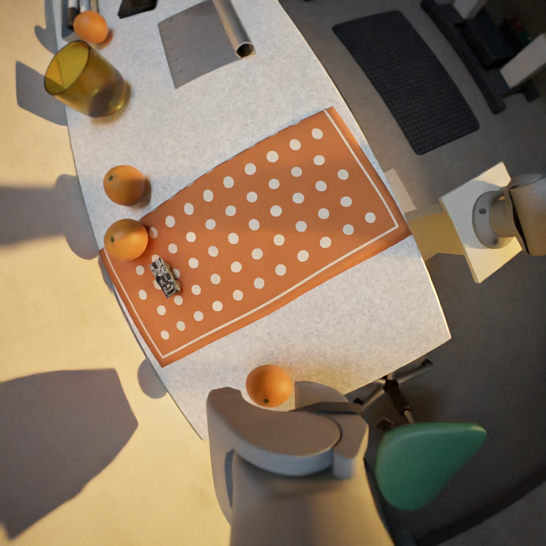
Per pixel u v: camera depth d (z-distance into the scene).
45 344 0.146
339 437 0.096
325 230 0.264
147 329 0.262
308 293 0.268
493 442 1.218
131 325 0.266
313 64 0.260
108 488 0.128
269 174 0.261
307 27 1.108
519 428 1.222
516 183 0.269
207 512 0.197
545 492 1.072
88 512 0.103
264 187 0.261
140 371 0.245
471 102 1.142
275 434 0.097
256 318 0.264
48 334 0.153
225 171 0.260
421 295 0.271
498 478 1.237
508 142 1.154
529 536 0.885
